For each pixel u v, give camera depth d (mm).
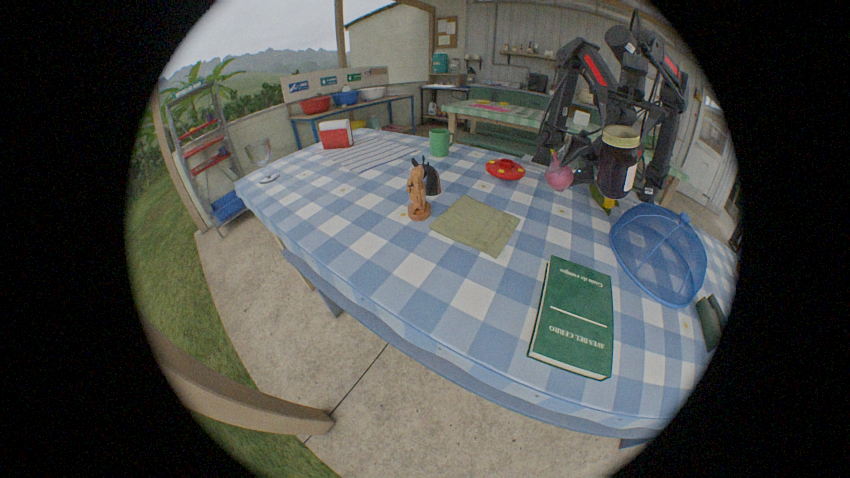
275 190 613
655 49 190
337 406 682
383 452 547
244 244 1418
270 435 491
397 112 3532
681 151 2118
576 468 390
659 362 193
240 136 1589
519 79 3230
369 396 733
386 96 2776
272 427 319
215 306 949
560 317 270
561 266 347
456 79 3819
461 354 264
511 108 1975
